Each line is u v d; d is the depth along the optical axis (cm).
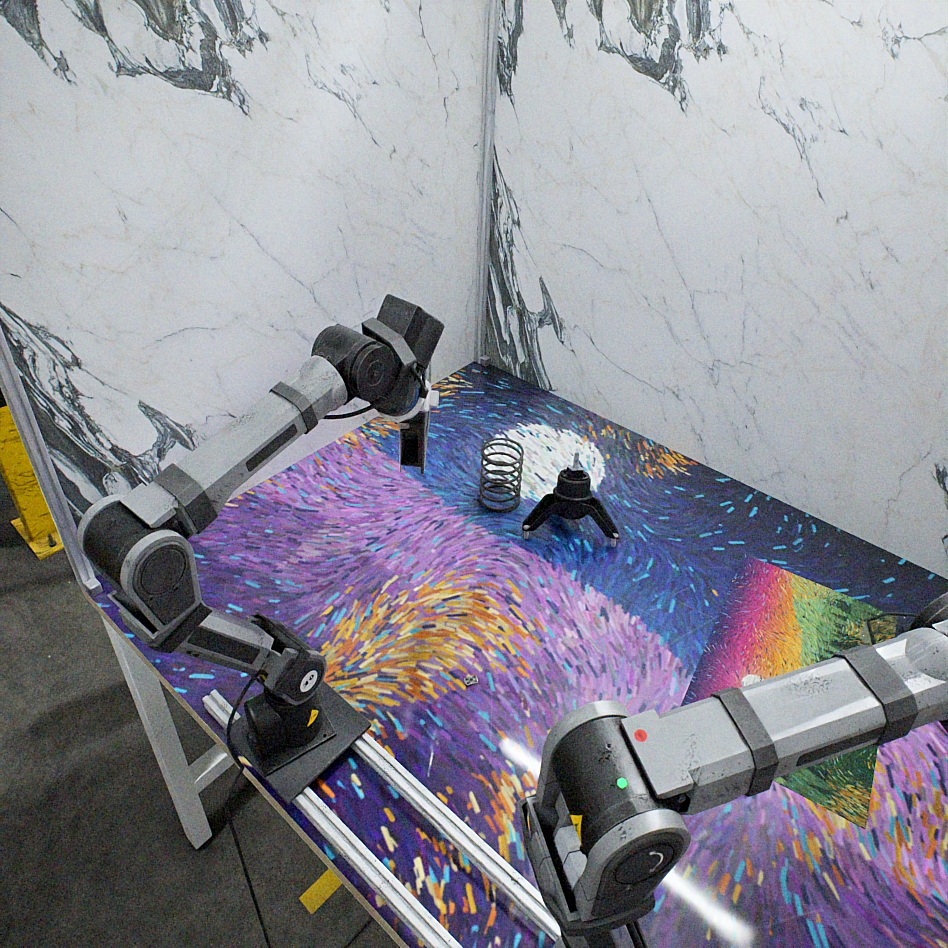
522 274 155.6
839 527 130.9
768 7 104.4
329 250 126.0
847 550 126.4
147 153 95.4
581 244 142.4
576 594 115.6
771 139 111.4
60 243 91.3
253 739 86.7
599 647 107.3
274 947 143.2
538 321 158.1
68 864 153.9
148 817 162.4
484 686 101.1
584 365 154.7
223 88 100.0
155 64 91.9
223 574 116.0
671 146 122.3
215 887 151.4
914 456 117.0
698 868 82.7
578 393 159.1
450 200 145.6
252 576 115.9
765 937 77.4
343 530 125.3
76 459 104.3
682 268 130.3
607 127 128.6
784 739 41.9
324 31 108.8
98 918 146.0
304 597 112.8
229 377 119.8
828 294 115.4
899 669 45.2
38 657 195.2
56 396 98.4
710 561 122.8
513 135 142.4
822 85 103.9
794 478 132.8
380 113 123.1
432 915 77.8
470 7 129.8
